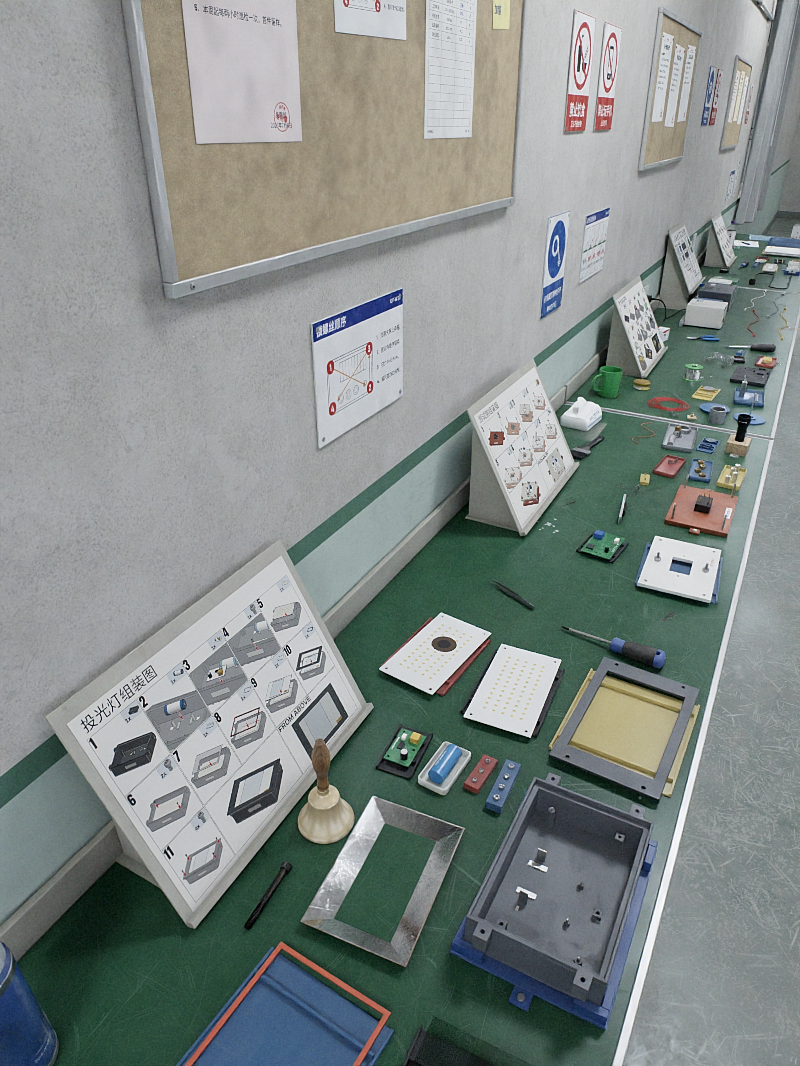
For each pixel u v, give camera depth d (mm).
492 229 1655
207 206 857
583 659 1354
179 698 957
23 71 634
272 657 1095
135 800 880
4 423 707
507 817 1051
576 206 2176
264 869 979
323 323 1144
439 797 1083
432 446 1650
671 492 1941
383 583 1553
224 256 903
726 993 1530
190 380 921
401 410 1469
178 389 906
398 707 1248
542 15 1614
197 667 988
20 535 754
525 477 1809
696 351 3079
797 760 2093
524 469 1814
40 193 680
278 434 1117
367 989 841
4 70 619
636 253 3083
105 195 743
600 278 2636
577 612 1481
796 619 2679
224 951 880
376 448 1413
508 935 827
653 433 2295
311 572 1307
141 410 861
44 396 739
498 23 1405
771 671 2431
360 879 966
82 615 856
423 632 1408
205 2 776
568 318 2386
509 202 1659
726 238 4940
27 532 761
